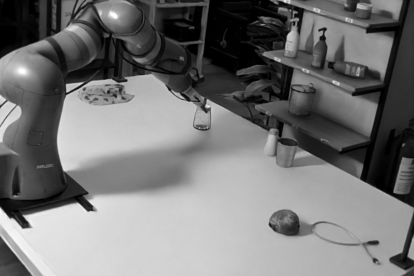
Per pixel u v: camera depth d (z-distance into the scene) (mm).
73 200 2074
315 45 2988
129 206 2079
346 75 2941
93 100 2942
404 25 2919
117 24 2127
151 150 2509
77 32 2028
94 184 2192
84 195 2113
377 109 2972
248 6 6910
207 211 2107
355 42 3029
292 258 1901
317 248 1970
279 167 2497
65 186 2087
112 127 2681
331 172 2509
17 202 1970
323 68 3030
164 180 2281
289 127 3470
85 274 1713
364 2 2951
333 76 2921
